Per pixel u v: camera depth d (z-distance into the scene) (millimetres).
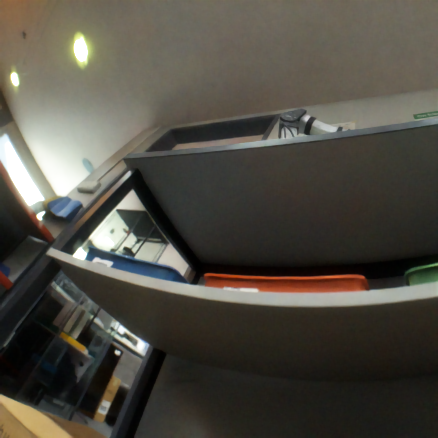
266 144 531
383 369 358
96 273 254
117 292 274
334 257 675
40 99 1896
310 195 578
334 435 303
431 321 259
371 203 590
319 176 556
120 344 1673
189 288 255
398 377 395
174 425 272
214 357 373
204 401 345
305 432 308
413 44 1795
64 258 264
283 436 296
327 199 583
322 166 546
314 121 992
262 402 366
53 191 2500
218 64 1825
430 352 318
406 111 1647
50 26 1591
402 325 260
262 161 541
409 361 337
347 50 1807
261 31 1740
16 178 1926
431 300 233
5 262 553
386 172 554
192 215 618
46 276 236
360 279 302
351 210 598
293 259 682
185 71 1838
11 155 1909
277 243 652
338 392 394
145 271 302
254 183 566
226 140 2085
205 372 416
